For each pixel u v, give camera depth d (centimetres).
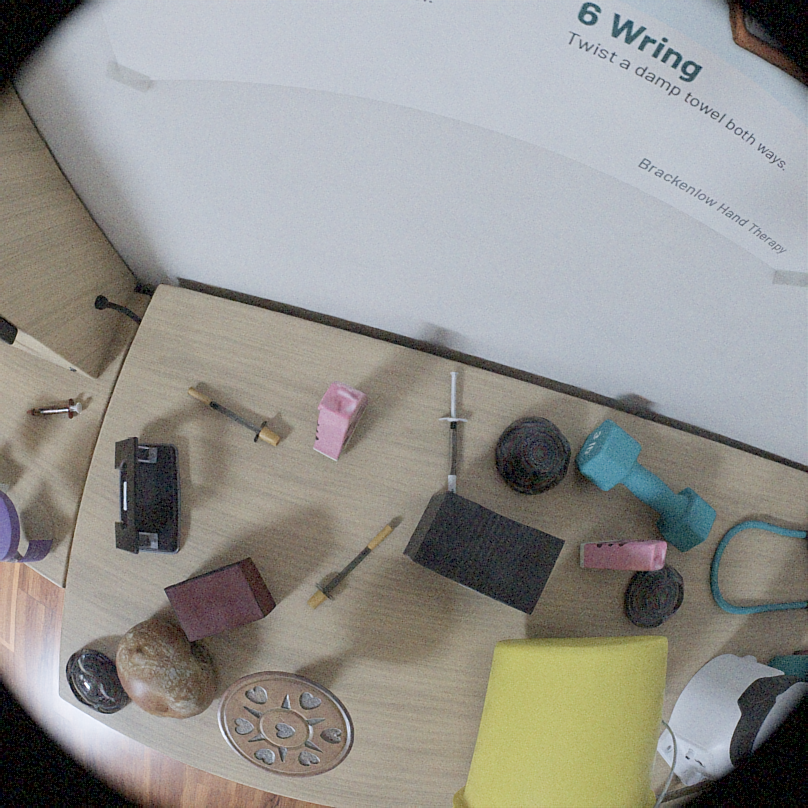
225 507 37.7
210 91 19.4
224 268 40.5
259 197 28.8
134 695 26.1
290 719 26.0
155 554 35.3
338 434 34.5
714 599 40.3
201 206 30.9
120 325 45.8
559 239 26.0
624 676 23.4
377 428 41.6
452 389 43.0
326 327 43.7
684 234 21.5
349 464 40.4
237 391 40.8
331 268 36.5
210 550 36.3
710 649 38.7
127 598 33.4
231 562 36.3
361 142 22.2
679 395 41.5
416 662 35.8
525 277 30.9
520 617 38.2
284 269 38.3
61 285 32.7
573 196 22.1
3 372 41.4
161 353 40.7
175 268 42.6
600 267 27.2
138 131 22.8
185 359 40.9
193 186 28.5
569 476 42.7
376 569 38.0
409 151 22.2
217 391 40.5
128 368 39.7
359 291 39.2
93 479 36.1
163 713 27.0
